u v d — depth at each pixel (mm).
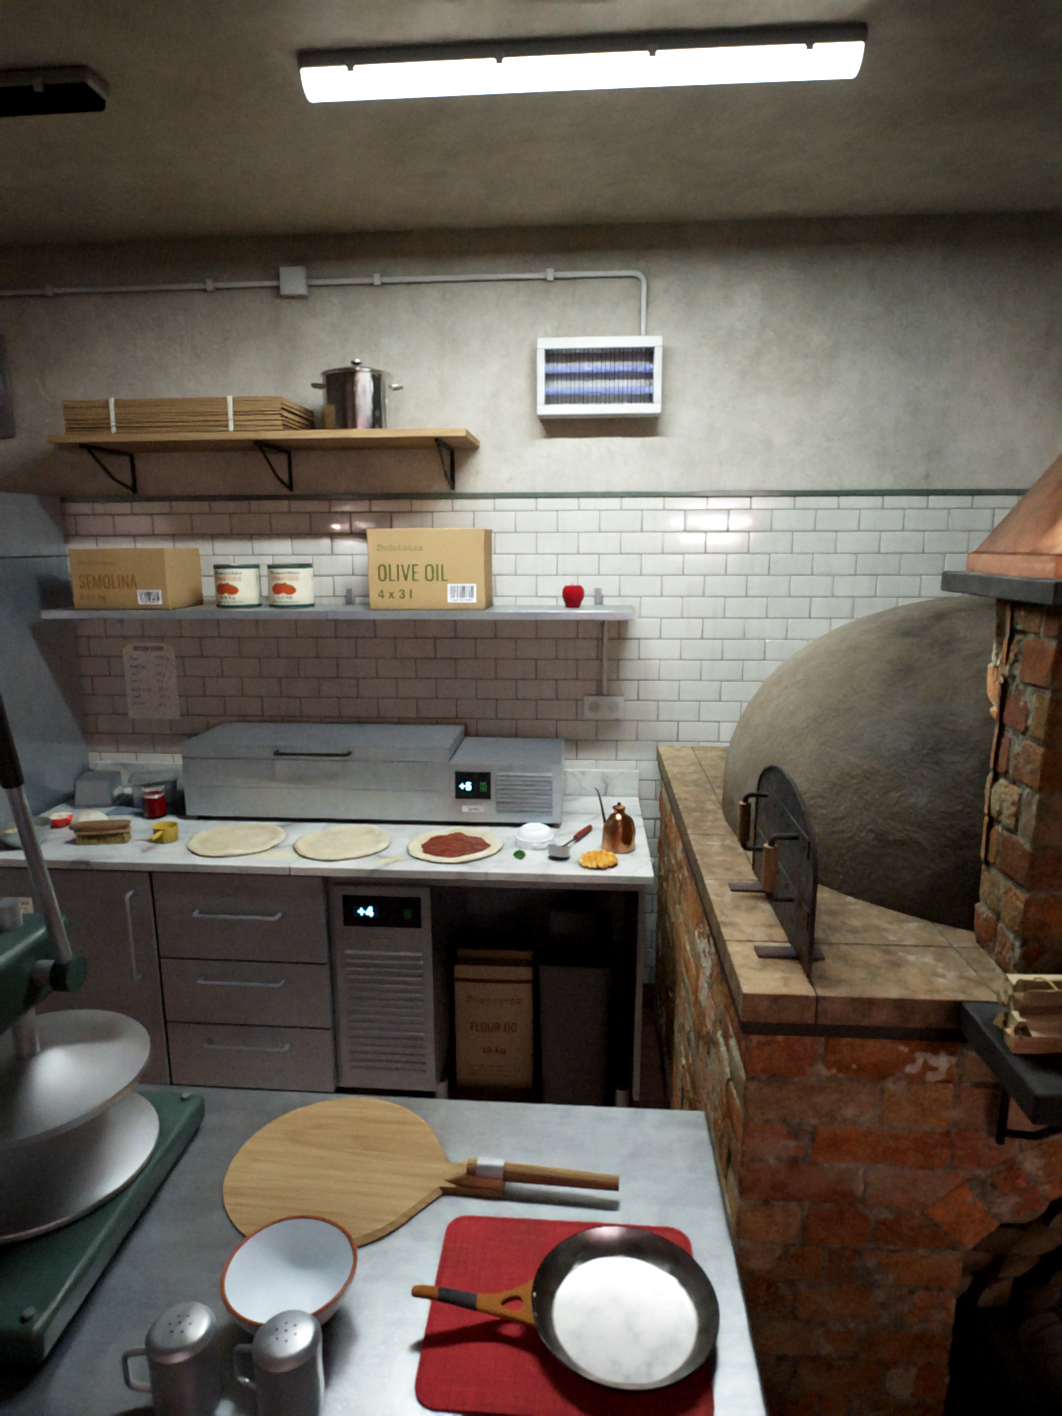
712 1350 1003
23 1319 978
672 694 3146
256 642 3232
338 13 1703
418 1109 1436
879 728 1810
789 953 1544
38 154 2311
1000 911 1500
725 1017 1676
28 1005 1117
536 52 1801
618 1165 1305
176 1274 1110
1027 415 2867
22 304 3058
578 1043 2669
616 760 3214
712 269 2855
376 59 1828
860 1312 1546
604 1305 1056
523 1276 1102
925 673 1830
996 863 1511
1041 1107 1157
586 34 1779
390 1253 1144
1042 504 1488
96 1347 1008
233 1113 1427
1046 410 2860
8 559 2874
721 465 2979
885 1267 1532
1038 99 2040
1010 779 1474
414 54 1820
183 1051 2691
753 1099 1478
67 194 2580
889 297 2829
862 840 1771
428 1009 2614
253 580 2966
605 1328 1025
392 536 2817
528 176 2478
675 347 2914
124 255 2996
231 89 1988
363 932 2580
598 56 1797
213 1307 1062
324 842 2707
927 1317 1544
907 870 1703
